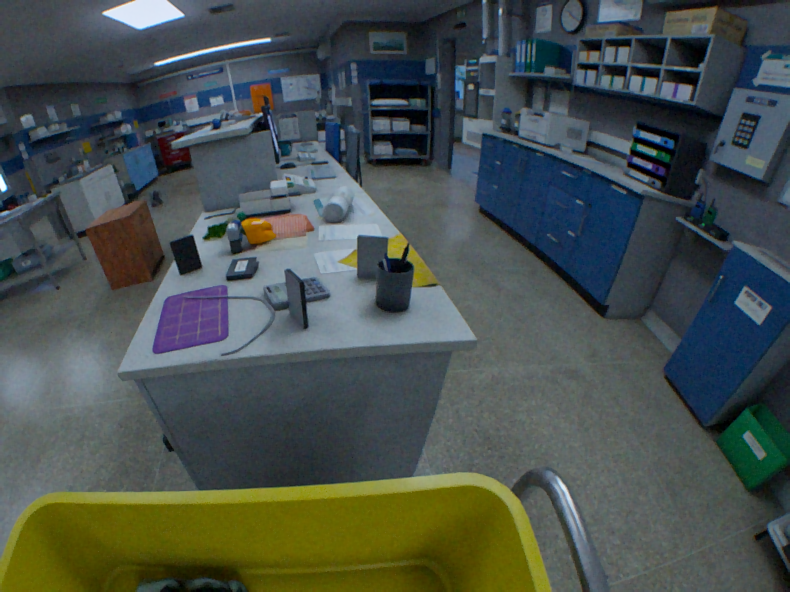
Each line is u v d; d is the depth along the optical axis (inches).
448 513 12.07
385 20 130.36
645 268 53.75
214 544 14.43
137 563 16.99
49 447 65.93
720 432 38.76
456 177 162.73
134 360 29.99
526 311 71.77
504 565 9.87
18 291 138.89
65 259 154.19
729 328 31.39
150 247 109.37
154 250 112.84
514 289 78.59
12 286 147.43
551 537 38.77
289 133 116.73
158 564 16.80
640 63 31.19
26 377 85.73
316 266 36.58
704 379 38.90
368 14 127.29
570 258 72.14
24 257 118.62
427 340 25.80
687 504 33.93
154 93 246.67
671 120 34.57
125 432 65.17
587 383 54.52
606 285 60.88
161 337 31.50
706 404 38.80
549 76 58.65
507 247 95.71
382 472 41.66
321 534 13.33
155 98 250.55
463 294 79.33
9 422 74.01
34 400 77.80
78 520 13.84
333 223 45.42
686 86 23.49
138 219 99.91
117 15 82.97
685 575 27.85
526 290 77.76
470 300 77.24
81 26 82.24
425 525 12.76
